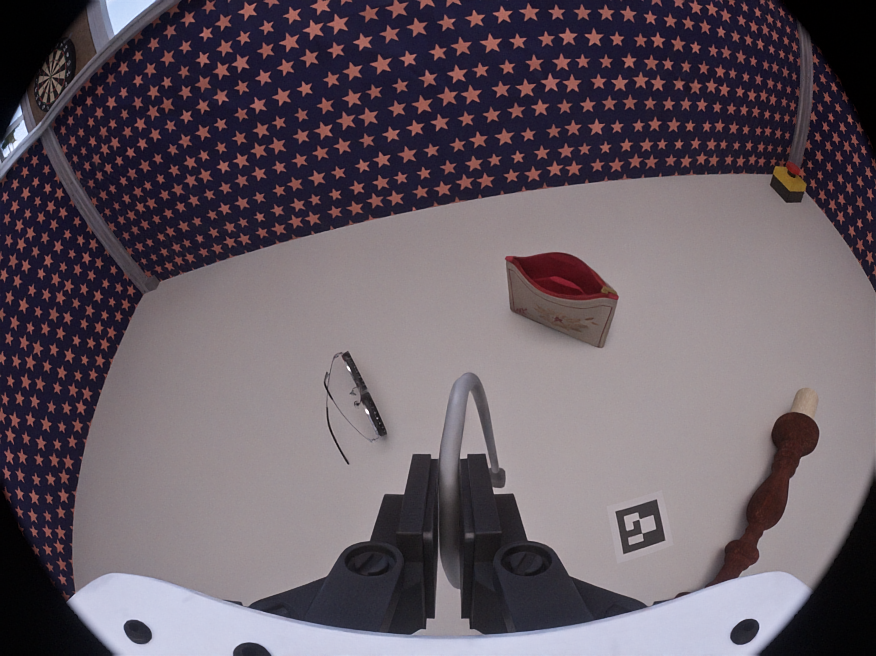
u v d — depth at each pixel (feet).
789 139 1.636
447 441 0.329
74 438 1.534
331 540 1.151
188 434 1.551
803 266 1.378
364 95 1.683
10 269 1.090
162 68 1.318
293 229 2.318
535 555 0.197
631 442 1.160
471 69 1.601
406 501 0.246
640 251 1.701
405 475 1.271
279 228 2.300
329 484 1.295
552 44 1.476
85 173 1.653
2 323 1.003
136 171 1.777
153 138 1.639
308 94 1.642
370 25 1.390
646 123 1.786
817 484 0.750
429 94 1.704
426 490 0.262
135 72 1.268
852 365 0.939
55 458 1.294
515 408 1.352
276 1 1.209
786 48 1.047
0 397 0.888
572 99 1.714
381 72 1.593
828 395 0.940
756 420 1.041
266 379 1.676
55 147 1.353
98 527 1.222
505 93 1.705
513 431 1.297
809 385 1.016
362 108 1.740
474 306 1.698
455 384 0.386
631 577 0.867
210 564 1.112
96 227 1.925
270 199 2.121
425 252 2.000
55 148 1.356
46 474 1.154
